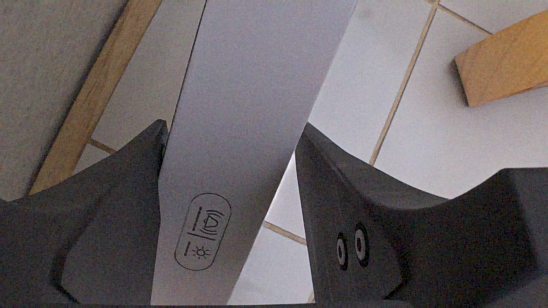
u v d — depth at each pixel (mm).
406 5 342
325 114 326
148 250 125
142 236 117
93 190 87
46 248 60
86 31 288
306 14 111
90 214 79
